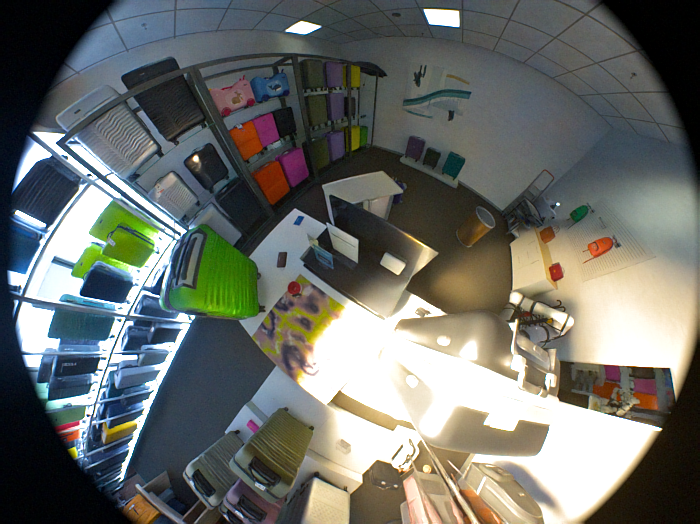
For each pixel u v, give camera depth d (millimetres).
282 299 705
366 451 593
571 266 647
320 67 914
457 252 1981
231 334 1293
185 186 681
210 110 461
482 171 2319
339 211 538
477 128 1646
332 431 731
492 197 2584
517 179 1749
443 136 2317
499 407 71
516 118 930
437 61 948
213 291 327
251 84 627
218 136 861
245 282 545
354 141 2836
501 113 1069
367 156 3323
